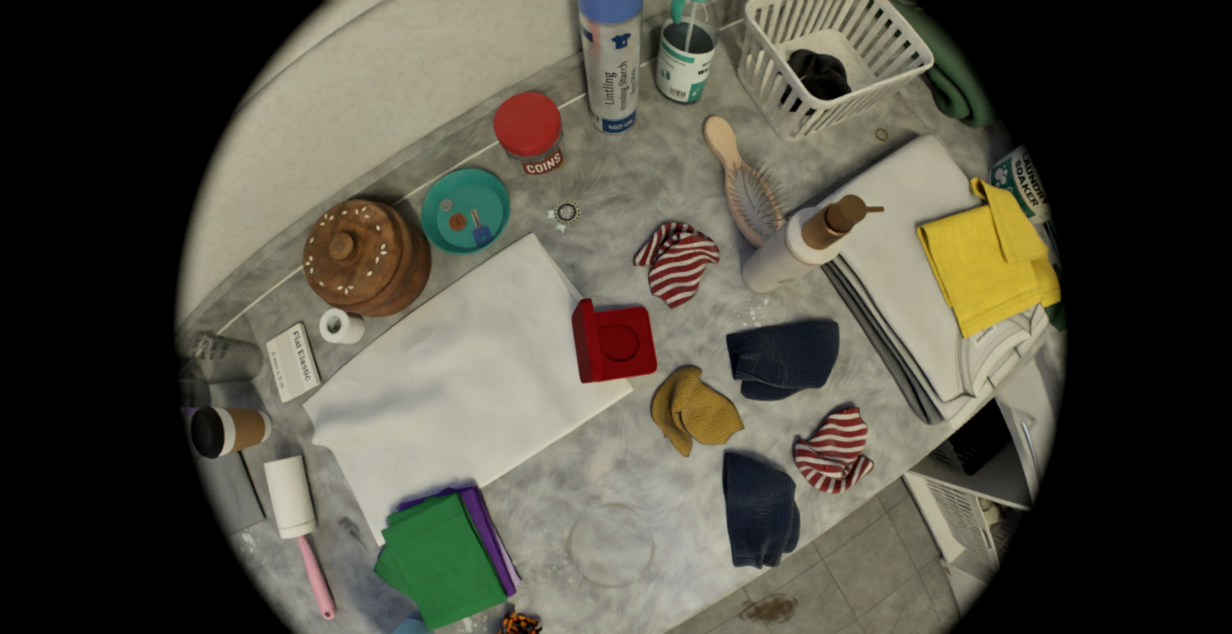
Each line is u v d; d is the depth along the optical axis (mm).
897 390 481
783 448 475
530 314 490
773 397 477
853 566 1304
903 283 452
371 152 435
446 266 501
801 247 351
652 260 496
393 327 492
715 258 486
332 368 488
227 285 440
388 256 416
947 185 462
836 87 501
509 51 417
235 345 492
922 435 475
